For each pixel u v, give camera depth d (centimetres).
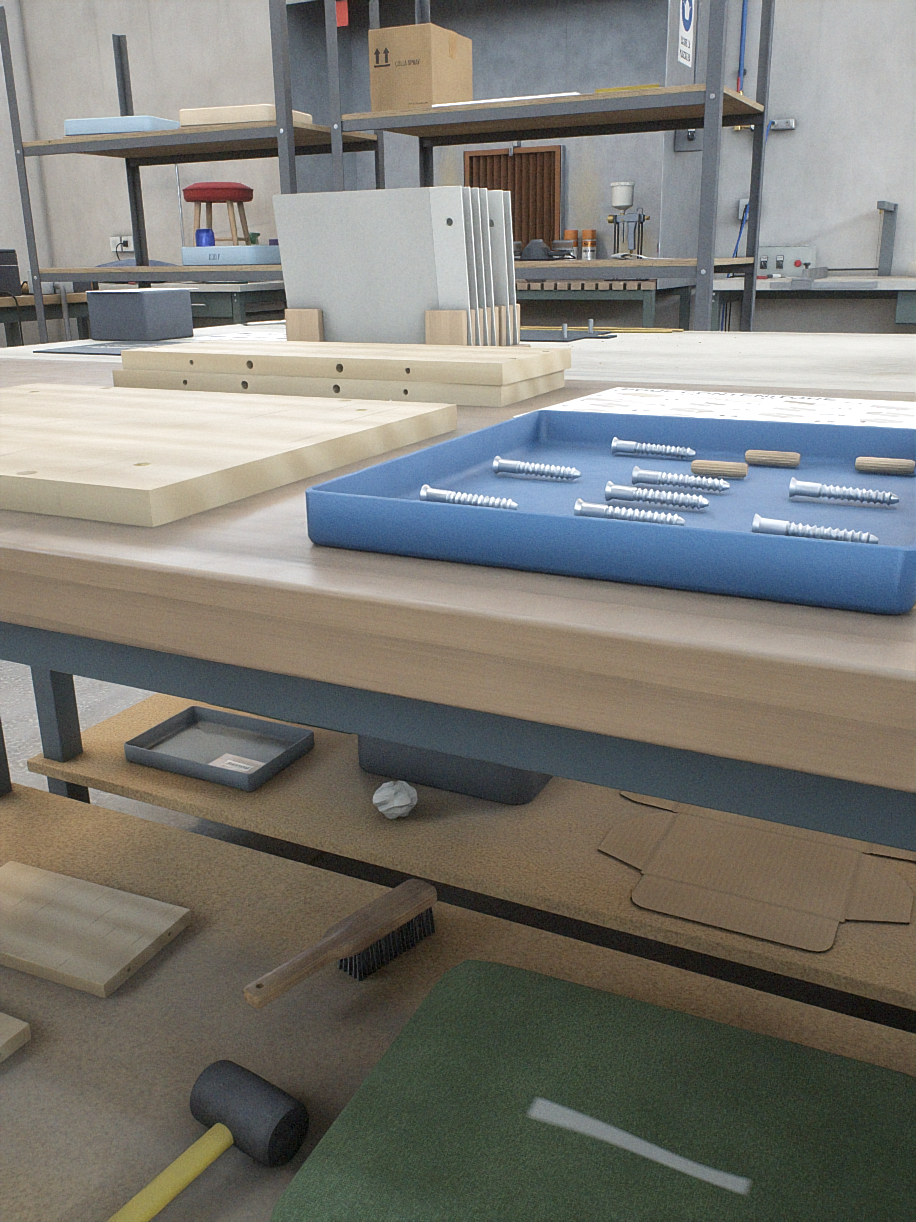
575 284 454.2
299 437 64.2
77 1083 102.6
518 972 103.8
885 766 33.0
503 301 133.0
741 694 34.5
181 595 44.4
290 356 96.8
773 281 427.2
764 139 300.2
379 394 93.4
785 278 463.3
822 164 476.7
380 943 118.1
